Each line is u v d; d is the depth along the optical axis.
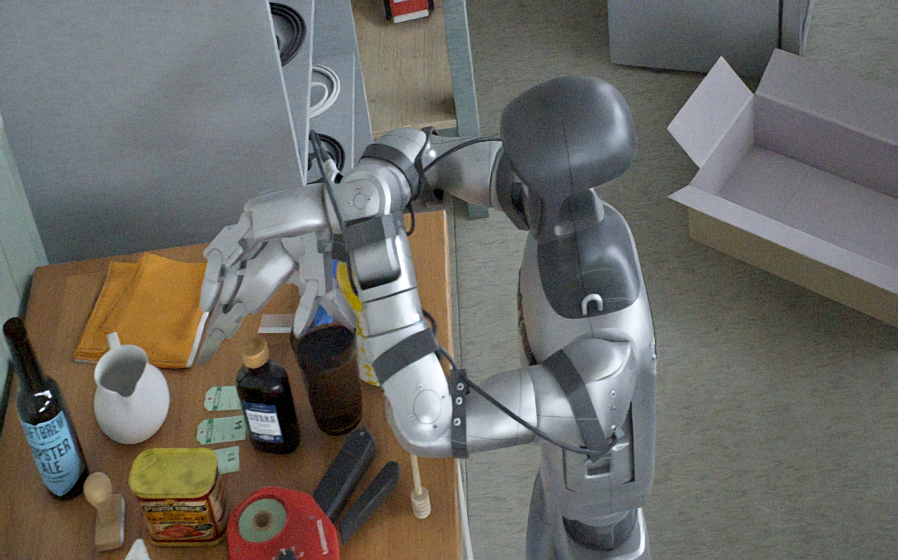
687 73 3.749
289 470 1.897
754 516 2.906
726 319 3.229
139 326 2.077
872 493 2.905
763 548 2.859
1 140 2.141
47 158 2.186
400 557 1.794
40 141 2.169
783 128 3.476
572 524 1.940
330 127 3.015
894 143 3.309
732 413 3.069
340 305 1.823
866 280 3.011
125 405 1.906
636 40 3.722
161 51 2.092
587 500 1.817
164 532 1.829
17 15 2.051
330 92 3.085
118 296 2.122
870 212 3.368
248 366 1.836
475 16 4.002
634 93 3.727
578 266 1.686
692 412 3.083
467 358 3.252
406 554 1.795
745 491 2.945
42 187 2.215
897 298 3.112
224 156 2.196
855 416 3.025
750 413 3.063
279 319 2.064
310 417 1.947
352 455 1.860
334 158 2.936
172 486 1.795
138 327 2.076
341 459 1.858
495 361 3.236
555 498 1.853
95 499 1.821
